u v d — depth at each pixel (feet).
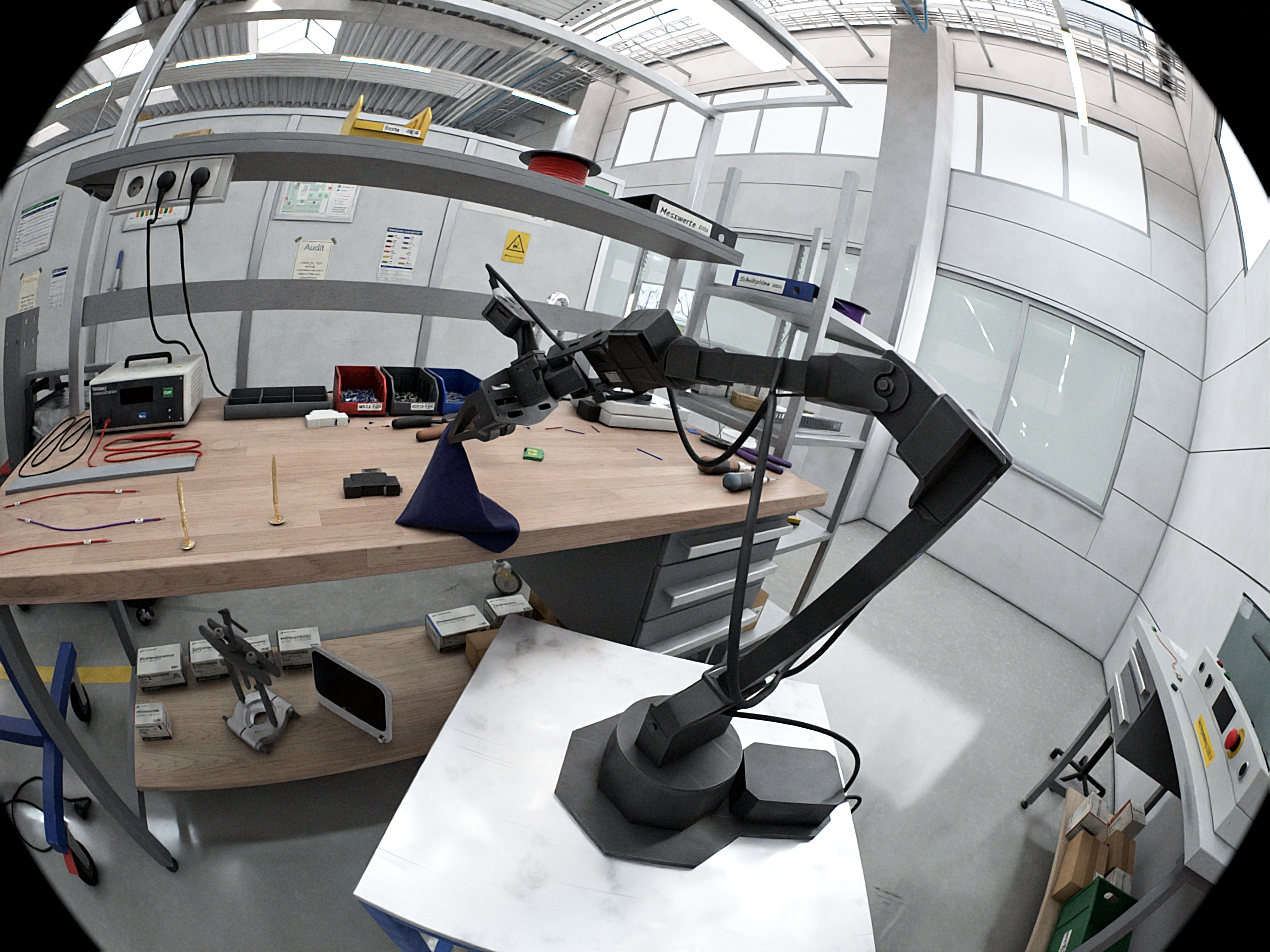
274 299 2.479
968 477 0.670
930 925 2.298
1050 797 3.641
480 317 3.642
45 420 1.750
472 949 0.781
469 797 1.217
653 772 1.210
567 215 3.334
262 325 5.924
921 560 11.532
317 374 7.015
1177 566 4.768
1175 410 5.590
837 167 12.621
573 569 3.665
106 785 0.902
